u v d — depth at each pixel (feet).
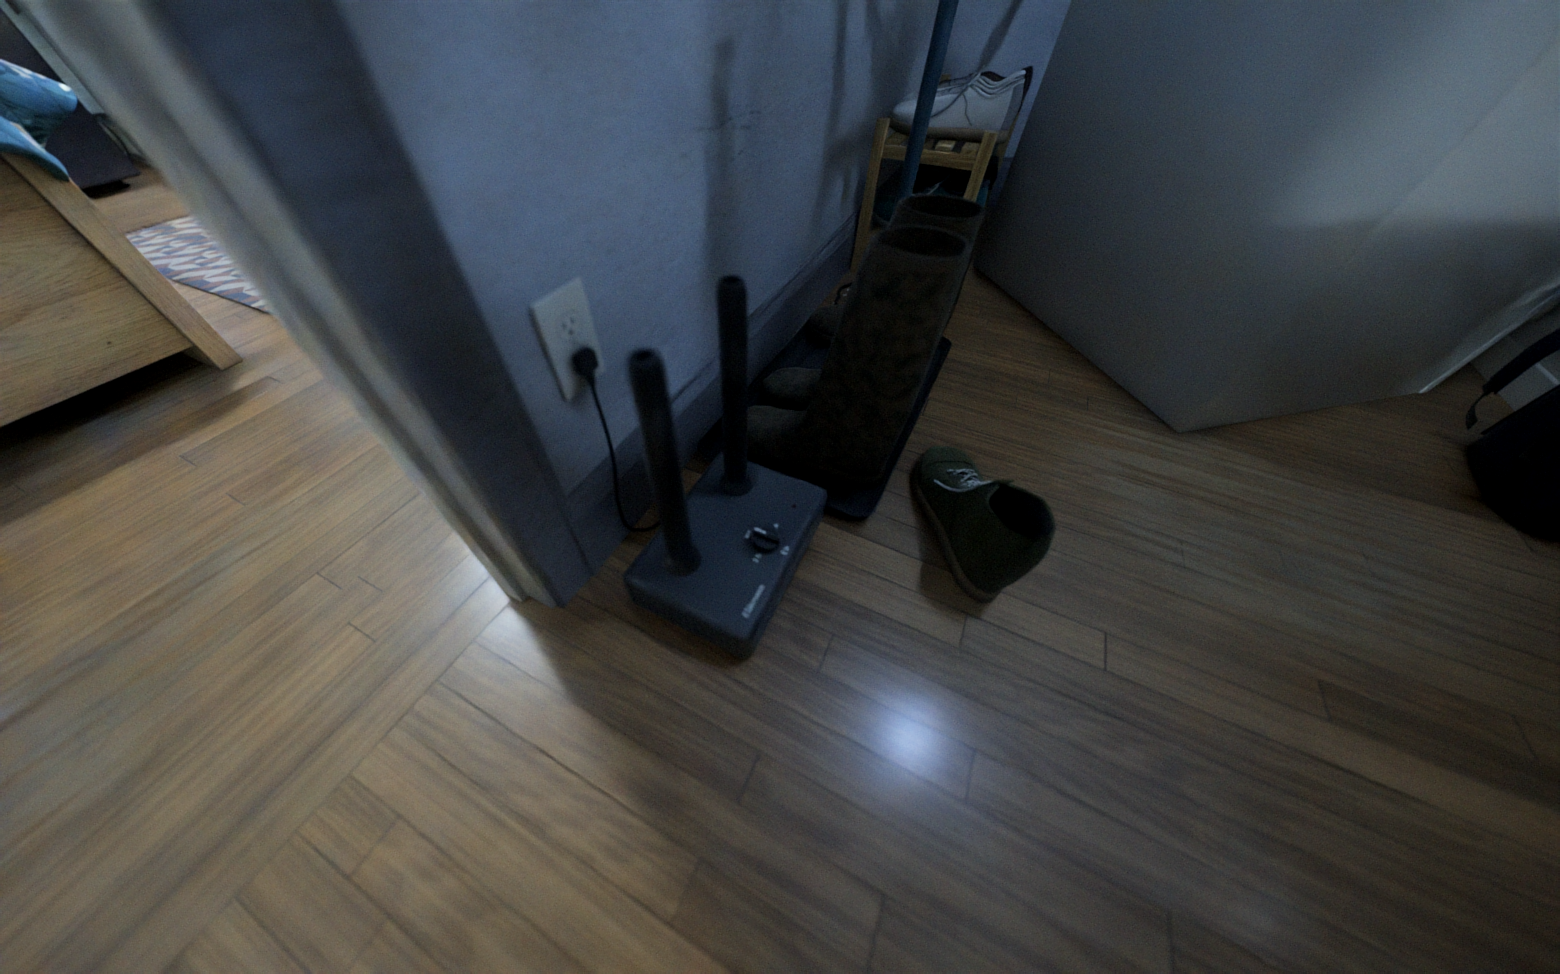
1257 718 1.848
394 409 1.290
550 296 1.472
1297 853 1.569
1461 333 2.806
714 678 1.926
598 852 1.549
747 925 1.437
